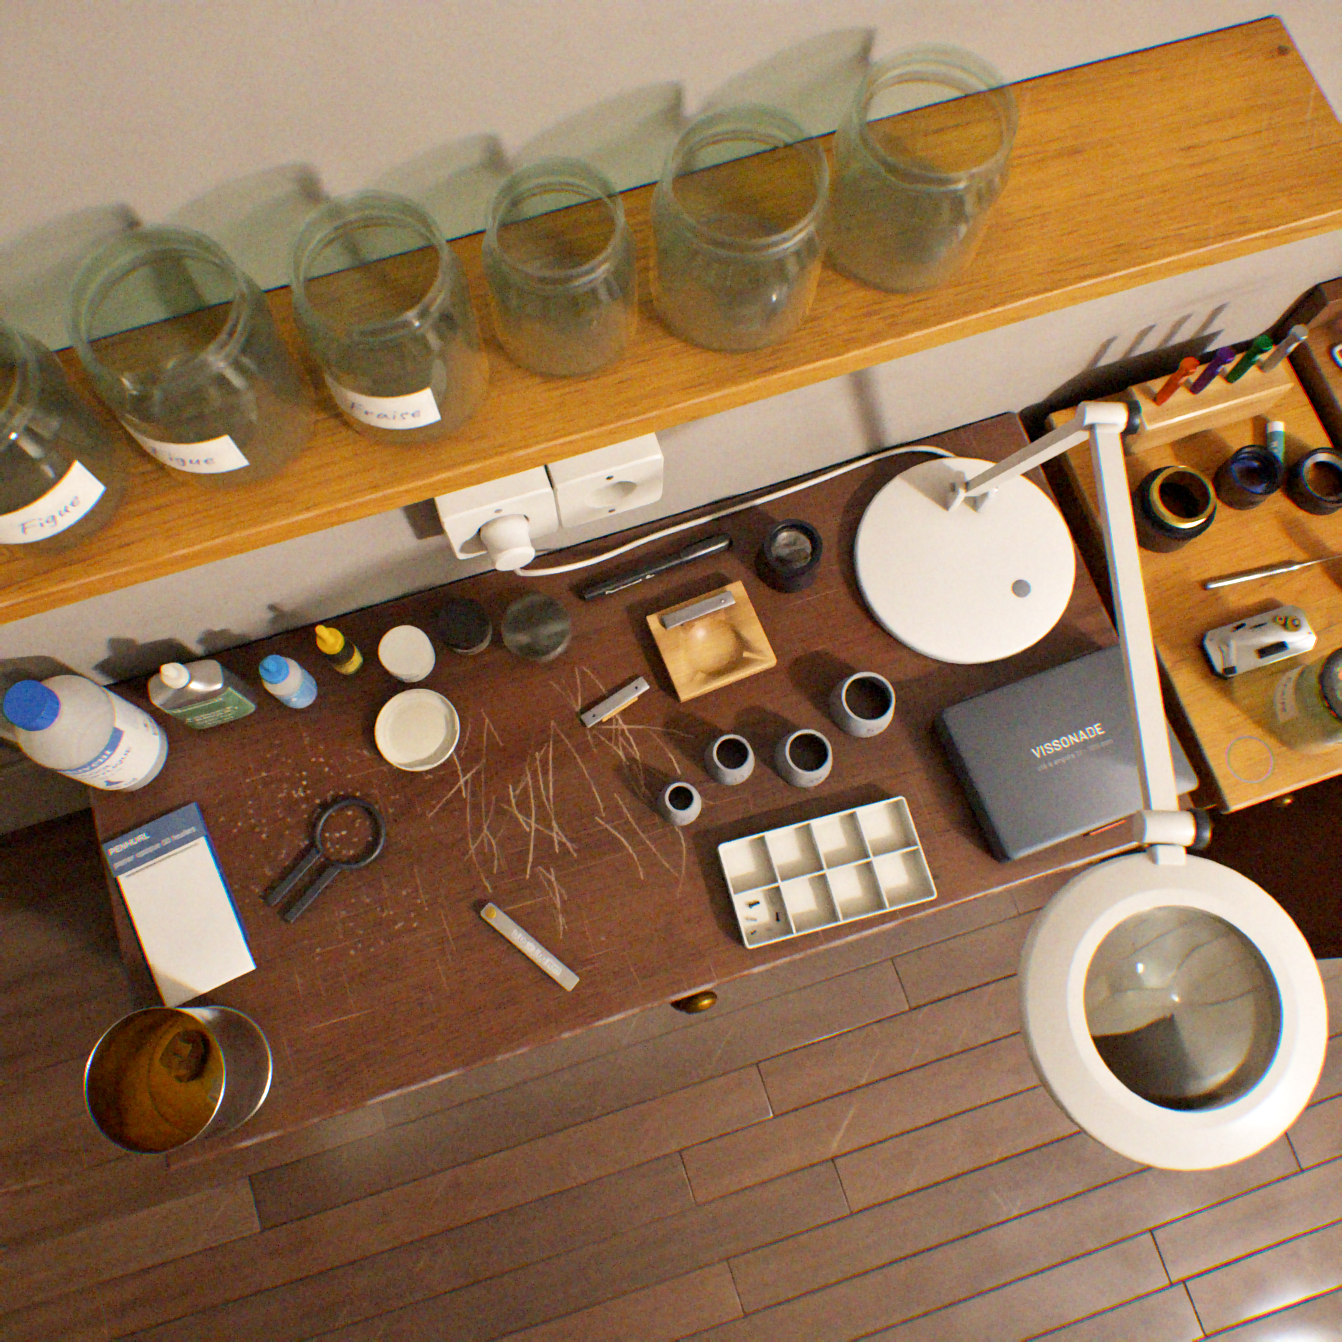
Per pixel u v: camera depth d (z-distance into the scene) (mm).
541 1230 1622
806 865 1006
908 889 1000
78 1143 1654
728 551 1084
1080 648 1057
